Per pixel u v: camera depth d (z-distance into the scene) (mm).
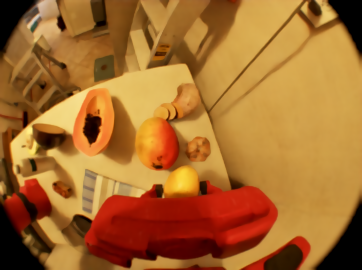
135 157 320
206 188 151
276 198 265
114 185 273
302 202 154
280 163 248
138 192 293
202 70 454
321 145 114
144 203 107
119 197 113
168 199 115
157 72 375
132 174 310
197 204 103
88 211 216
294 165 199
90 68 992
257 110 290
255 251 133
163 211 95
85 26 848
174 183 148
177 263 181
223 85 384
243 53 250
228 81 354
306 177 156
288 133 209
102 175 274
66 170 230
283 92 193
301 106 156
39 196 119
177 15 204
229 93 373
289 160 216
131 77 342
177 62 617
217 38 301
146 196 130
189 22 263
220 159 414
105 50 1070
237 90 335
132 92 339
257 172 349
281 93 199
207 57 391
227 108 410
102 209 85
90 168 266
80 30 846
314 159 135
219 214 83
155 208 99
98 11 658
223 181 408
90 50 991
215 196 112
